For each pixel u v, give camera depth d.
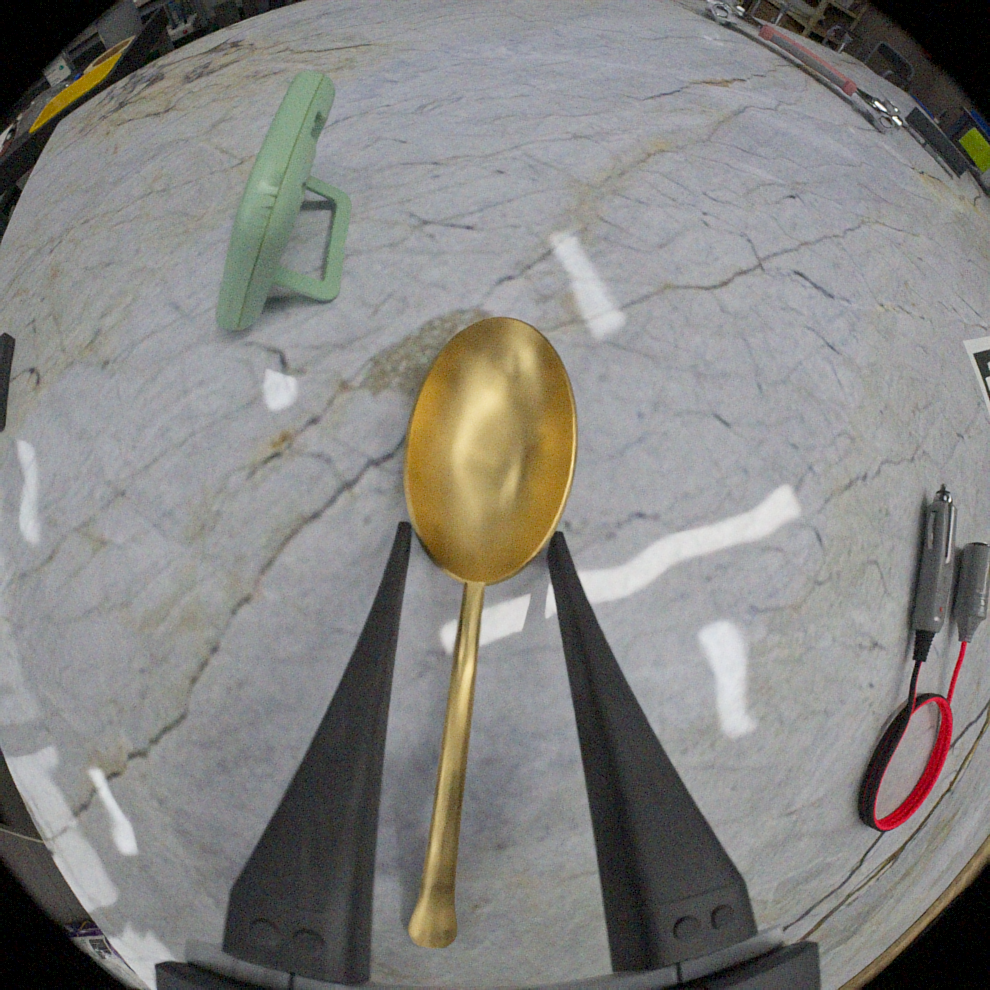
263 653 0.140
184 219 0.167
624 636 0.150
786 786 0.143
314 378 0.157
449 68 0.198
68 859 0.103
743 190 0.195
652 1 0.257
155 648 0.135
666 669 0.149
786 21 1.515
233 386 0.155
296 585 0.145
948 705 0.140
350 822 0.059
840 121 0.241
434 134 0.184
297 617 0.143
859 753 0.147
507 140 0.186
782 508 0.163
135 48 0.288
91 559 0.138
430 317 0.165
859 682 0.153
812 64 0.240
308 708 0.138
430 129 0.185
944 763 0.134
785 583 0.158
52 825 0.107
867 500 0.168
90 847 0.109
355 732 0.075
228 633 0.140
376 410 0.157
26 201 0.168
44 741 0.118
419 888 0.127
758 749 0.145
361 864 0.054
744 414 0.168
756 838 0.138
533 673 0.146
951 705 0.153
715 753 0.144
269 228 0.100
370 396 0.158
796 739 0.147
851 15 1.070
